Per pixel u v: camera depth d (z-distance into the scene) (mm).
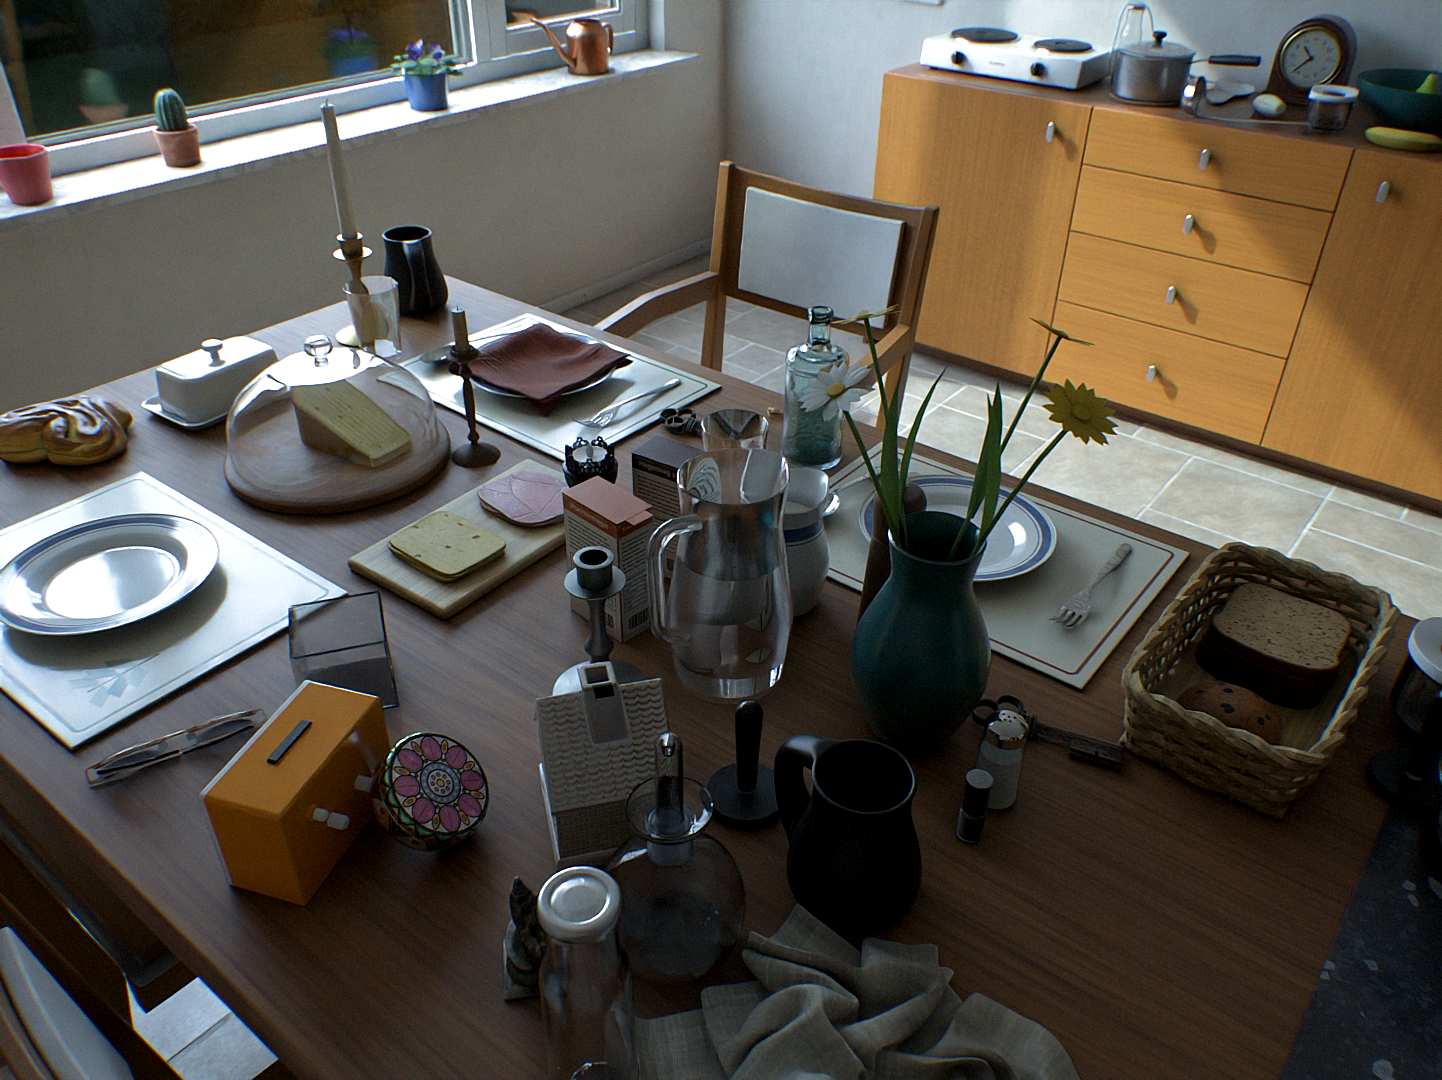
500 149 3280
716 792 912
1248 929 820
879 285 1945
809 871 798
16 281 2387
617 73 3364
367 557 1176
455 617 1116
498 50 3235
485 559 1159
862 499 1299
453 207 3221
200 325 2747
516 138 3312
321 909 826
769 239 2052
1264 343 2757
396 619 1113
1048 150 2885
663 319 3671
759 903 835
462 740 973
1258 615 1044
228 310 2790
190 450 1388
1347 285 2587
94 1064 713
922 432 3047
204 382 1420
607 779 829
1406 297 2522
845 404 750
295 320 1724
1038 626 1106
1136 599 1144
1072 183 2883
